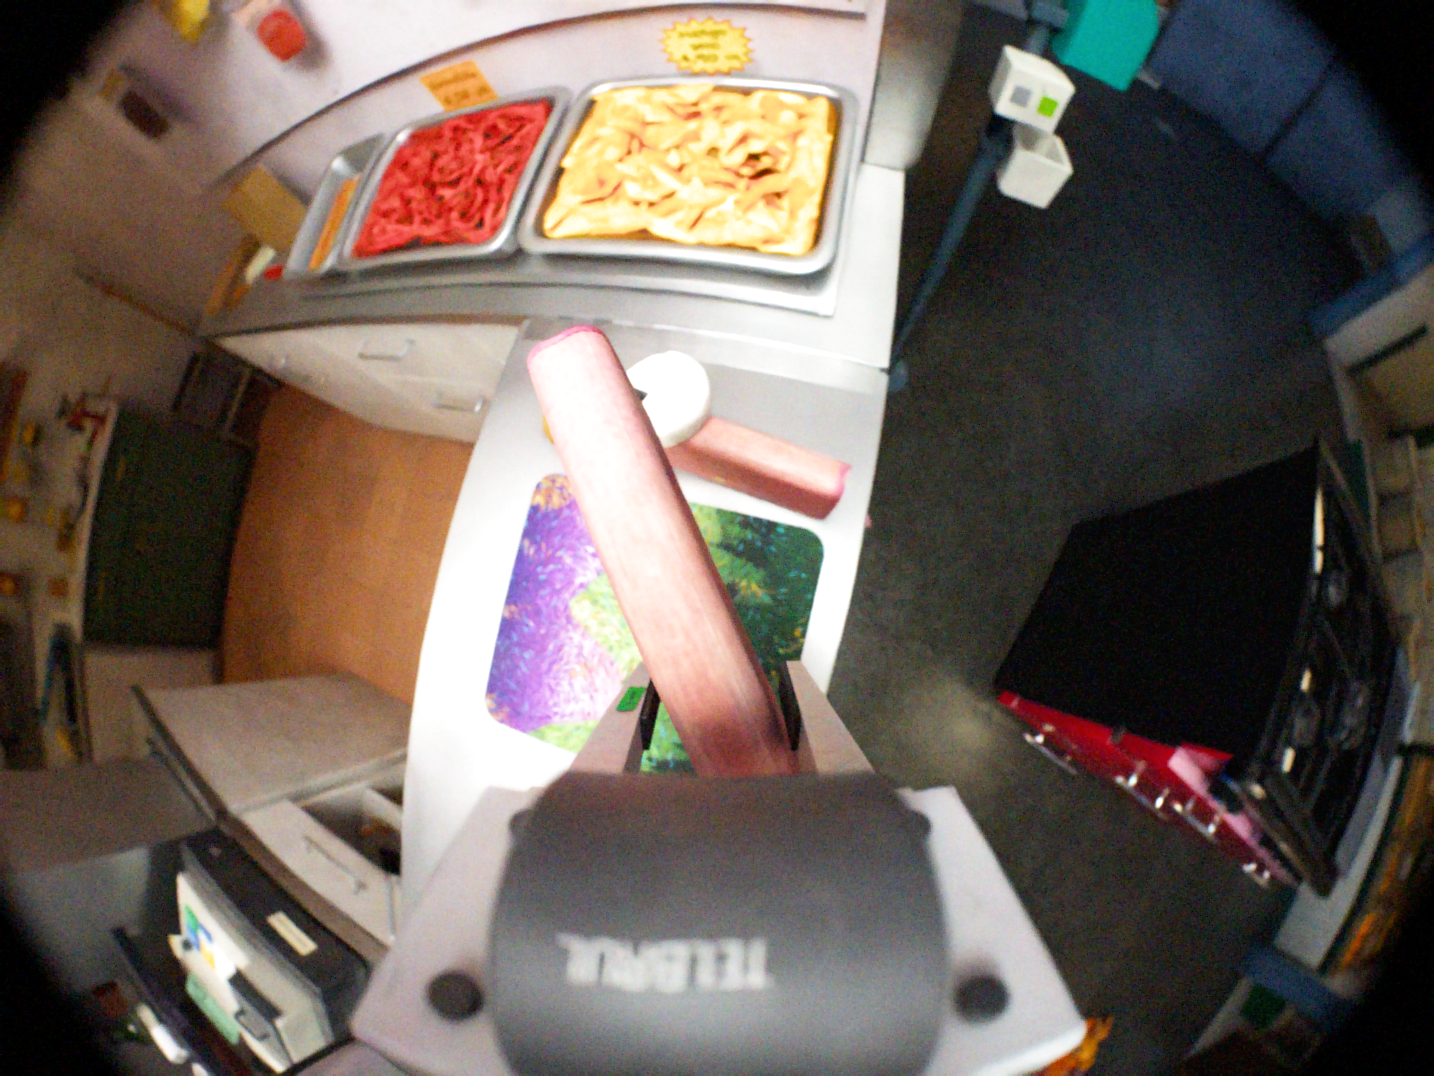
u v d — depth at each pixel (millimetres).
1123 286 1285
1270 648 332
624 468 126
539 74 374
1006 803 1103
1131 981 833
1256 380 1142
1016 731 1136
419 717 408
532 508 423
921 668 1201
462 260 468
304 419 1599
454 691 408
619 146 367
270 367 755
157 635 1088
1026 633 1119
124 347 851
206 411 1479
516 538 422
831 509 333
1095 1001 851
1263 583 391
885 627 1229
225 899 291
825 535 393
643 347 436
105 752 672
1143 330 1251
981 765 1134
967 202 613
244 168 425
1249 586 422
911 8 221
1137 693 590
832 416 407
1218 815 400
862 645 1229
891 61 294
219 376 1503
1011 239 1362
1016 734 1134
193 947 221
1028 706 912
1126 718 583
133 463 899
